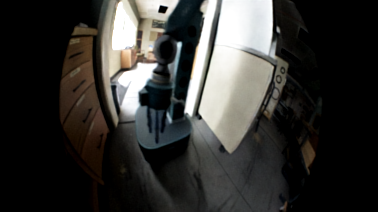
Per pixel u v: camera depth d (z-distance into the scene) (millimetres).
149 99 199
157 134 261
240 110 546
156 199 306
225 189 435
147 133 433
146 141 390
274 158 632
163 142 425
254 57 387
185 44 360
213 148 772
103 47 248
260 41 310
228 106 652
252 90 443
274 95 1553
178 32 161
